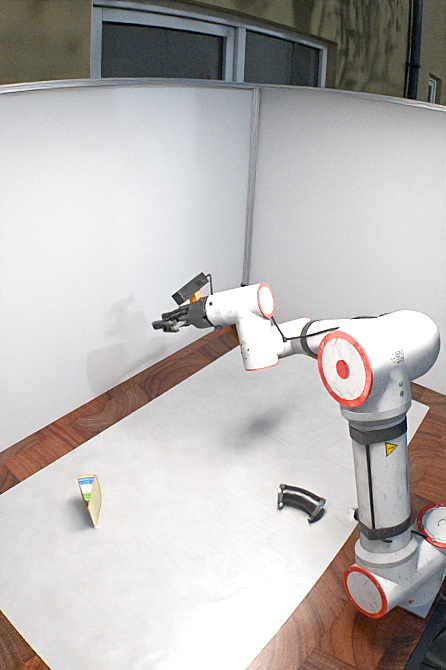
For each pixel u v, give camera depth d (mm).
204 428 1335
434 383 1514
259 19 1618
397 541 674
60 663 680
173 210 1432
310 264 1677
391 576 669
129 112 1151
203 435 1308
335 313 1685
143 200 1316
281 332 1035
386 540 669
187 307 1136
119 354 1461
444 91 4155
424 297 1432
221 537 996
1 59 897
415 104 1187
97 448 1234
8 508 1011
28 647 699
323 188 1525
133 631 768
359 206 1465
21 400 1195
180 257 1538
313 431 1336
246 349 1025
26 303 1114
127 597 838
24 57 944
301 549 968
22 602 789
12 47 905
